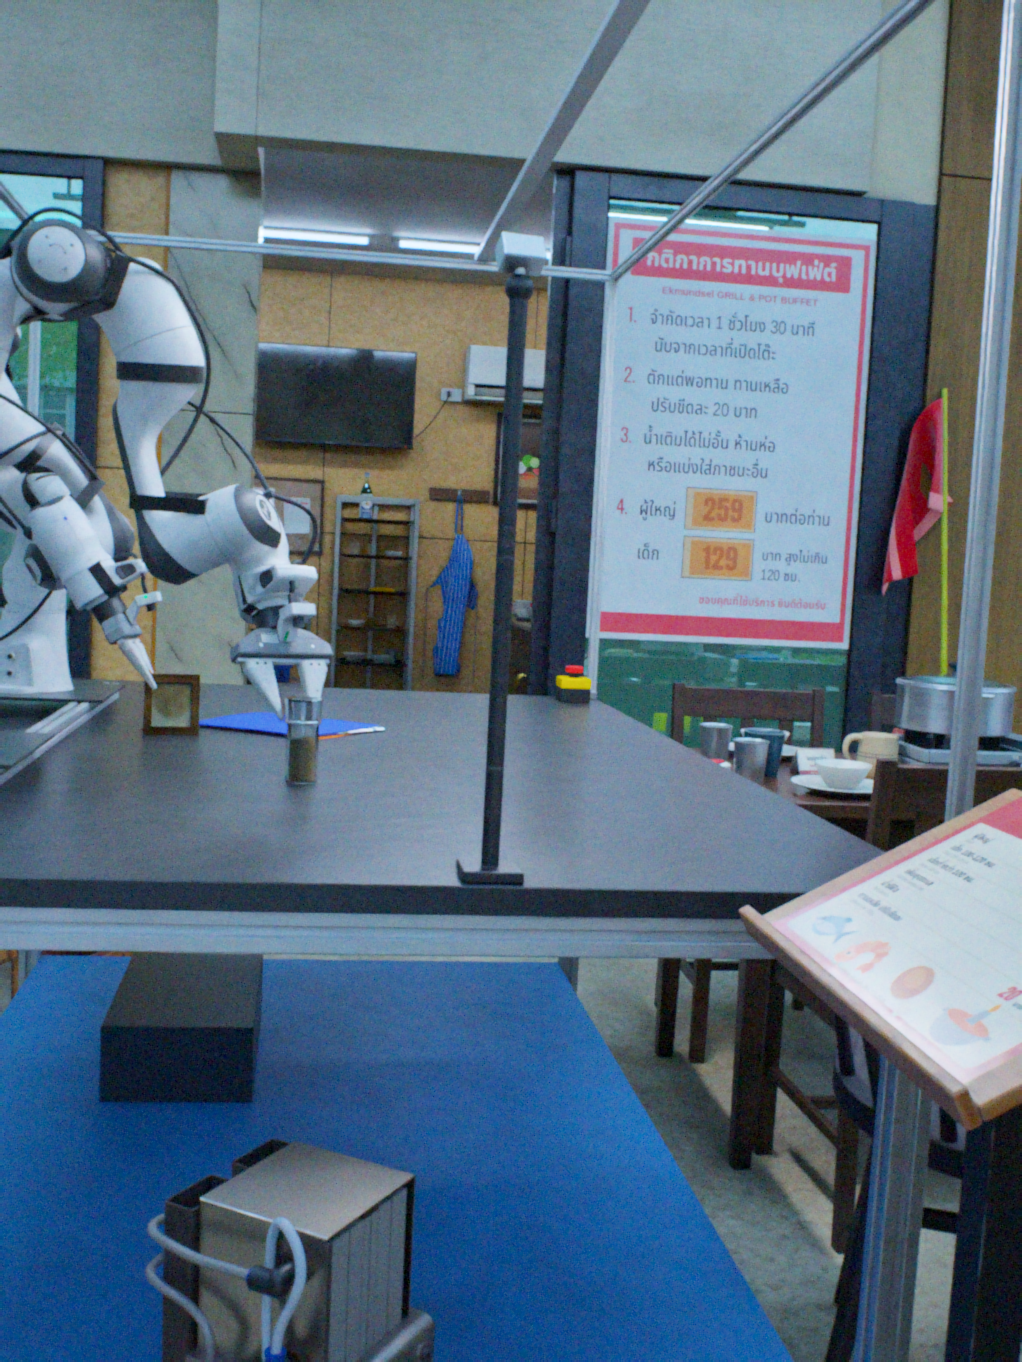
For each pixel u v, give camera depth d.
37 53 4.138
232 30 3.875
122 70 4.175
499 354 8.000
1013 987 0.961
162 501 1.843
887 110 4.223
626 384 4.166
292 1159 1.153
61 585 2.273
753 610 4.285
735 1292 1.817
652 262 4.140
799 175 4.126
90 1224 1.908
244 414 4.393
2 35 4.120
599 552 3.220
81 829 1.487
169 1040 2.336
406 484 8.230
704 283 4.167
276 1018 2.803
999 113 1.337
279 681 7.305
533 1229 1.966
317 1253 1.026
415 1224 1.963
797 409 4.242
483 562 8.335
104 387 4.317
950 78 4.219
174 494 1.917
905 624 4.386
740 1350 1.679
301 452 8.132
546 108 4.010
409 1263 1.144
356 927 1.323
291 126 3.922
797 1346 2.112
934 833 1.289
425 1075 2.536
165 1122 2.265
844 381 4.253
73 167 4.213
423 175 5.885
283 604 1.904
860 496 4.292
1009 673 4.431
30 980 2.955
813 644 4.321
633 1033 3.521
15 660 2.441
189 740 2.209
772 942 1.187
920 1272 2.359
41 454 2.234
